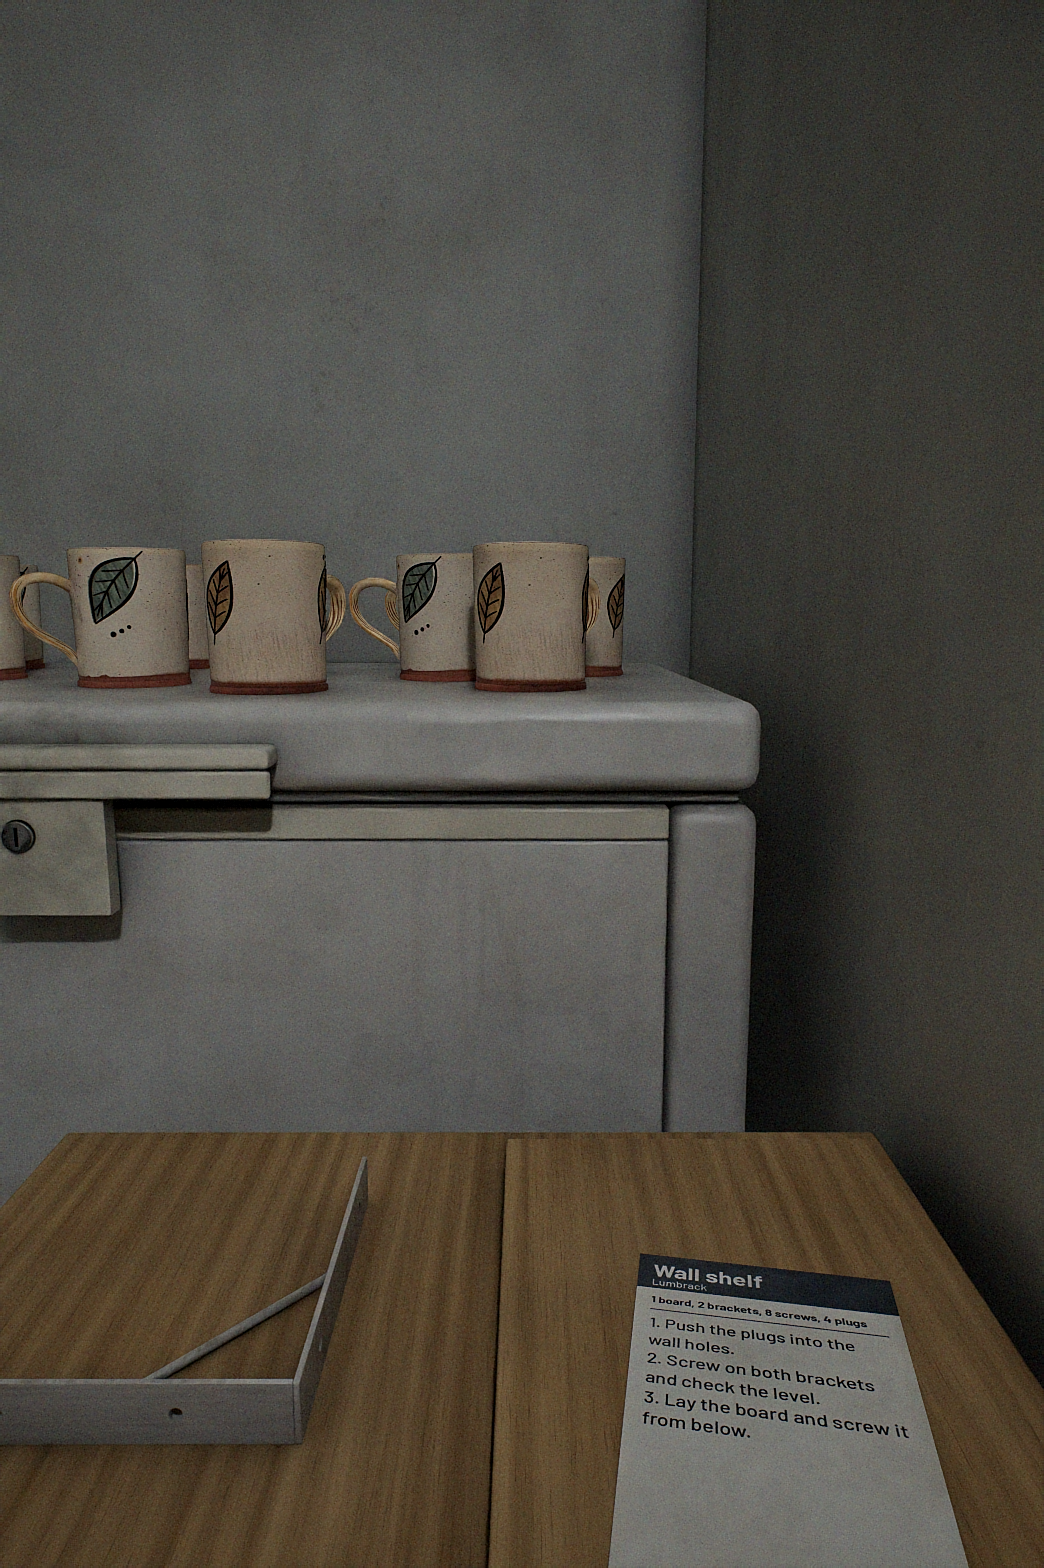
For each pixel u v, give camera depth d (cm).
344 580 129.3
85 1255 46.2
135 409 125.8
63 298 123.6
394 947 66.5
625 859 65.5
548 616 70.9
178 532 128.3
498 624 71.5
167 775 61.2
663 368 125.0
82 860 62.4
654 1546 29.8
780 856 83.6
